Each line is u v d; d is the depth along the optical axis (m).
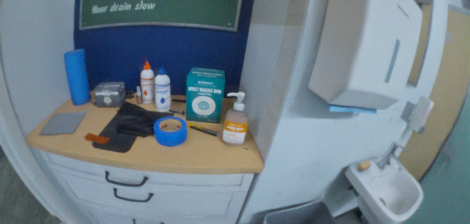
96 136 0.458
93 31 0.612
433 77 0.530
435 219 0.343
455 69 0.364
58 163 0.422
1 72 0.165
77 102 0.594
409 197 0.481
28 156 0.309
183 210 0.636
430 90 0.578
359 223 1.044
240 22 0.748
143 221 0.653
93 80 0.730
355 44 0.238
